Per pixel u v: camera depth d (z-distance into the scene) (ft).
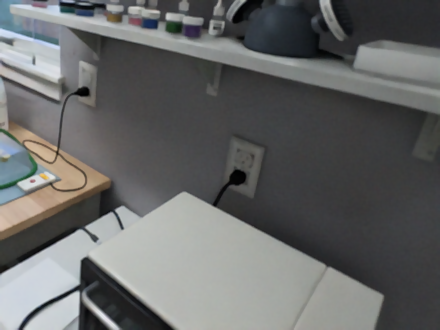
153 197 2.920
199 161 2.524
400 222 1.770
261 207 2.272
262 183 2.231
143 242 1.783
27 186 2.862
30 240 2.831
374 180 1.807
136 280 1.554
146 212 3.017
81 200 2.967
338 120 1.859
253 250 1.798
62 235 4.060
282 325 1.406
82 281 1.686
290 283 1.614
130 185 3.080
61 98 3.467
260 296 1.530
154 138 2.769
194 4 2.280
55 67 3.645
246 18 1.667
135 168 2.990
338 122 1.861
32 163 3.244
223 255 1.746
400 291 1.837
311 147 1.982
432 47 1.545
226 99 2.273
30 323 1.999
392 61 1.214
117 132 3.045
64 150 3.654
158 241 1.800
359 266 1.947
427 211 1.685
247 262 1.715
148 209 2.992
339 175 1.914
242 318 1.420
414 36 1.577
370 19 1.672
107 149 3.185
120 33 1.918
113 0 2.207
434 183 1.644
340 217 1.958
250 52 1.531
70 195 2.892
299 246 2.156
